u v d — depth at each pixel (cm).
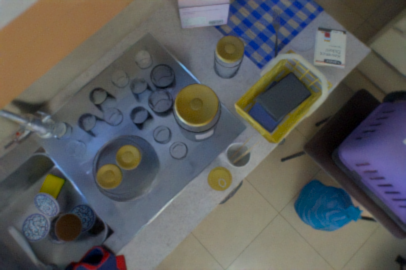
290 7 96.2
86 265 74.2
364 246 164.6
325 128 122.5
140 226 81.8
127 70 91.8
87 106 89.5
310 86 90.4
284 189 171.7
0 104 26.5
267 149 86.4
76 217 96.7
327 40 92.3
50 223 98.2
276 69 88.1
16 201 99.7
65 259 95.7
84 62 89.6
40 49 25.0
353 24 194.0
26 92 80.5
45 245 96.6
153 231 81.8
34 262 92.1
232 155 83.7
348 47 93.1
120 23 88.3
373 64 149.8
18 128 88.5
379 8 196.3
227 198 94.6
